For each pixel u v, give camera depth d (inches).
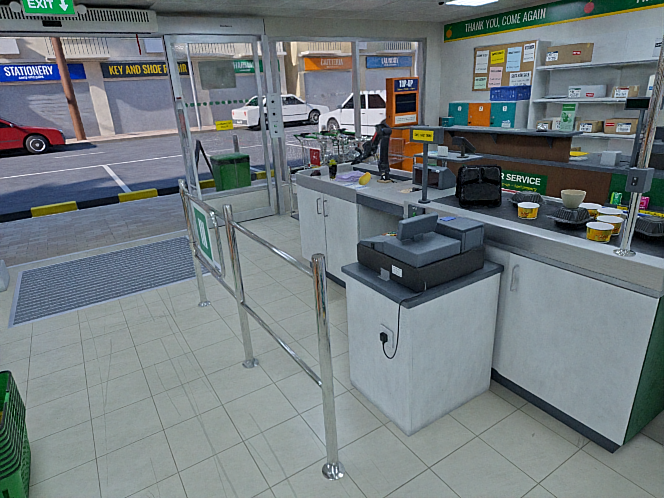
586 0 179.89
